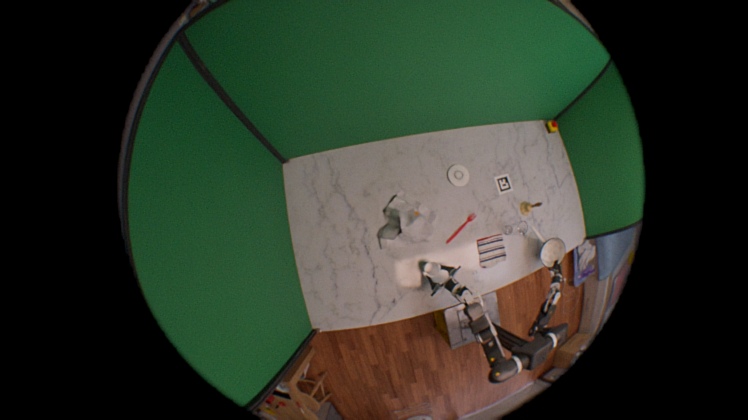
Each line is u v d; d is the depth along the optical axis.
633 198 0.579
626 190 0.665
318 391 1.429
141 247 0.184
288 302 0.811
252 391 0.293
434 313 1.578
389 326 1.652
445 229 1.115
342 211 1.124
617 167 0.747
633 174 0.571
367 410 1.375
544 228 1.122
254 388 0.313
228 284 0.461
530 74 0.781
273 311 0.657
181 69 0.330
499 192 1.168
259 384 0.349
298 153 1.144
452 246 1.095
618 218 0.753
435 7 0.457
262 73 0.562
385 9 0.452
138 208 0.200
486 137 1.246
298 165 1.174
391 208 1.110
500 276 1.057
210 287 0.380
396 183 1.165
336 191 1.147
